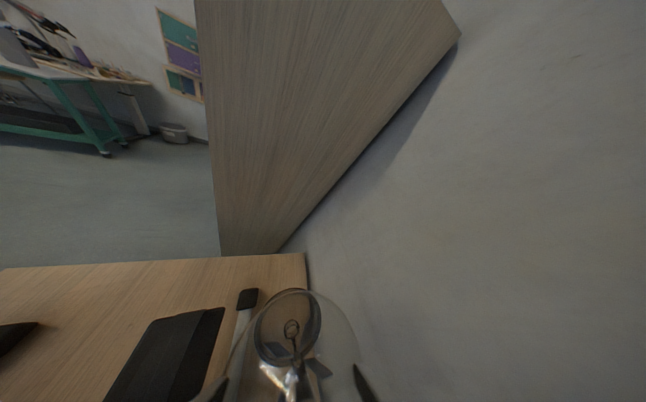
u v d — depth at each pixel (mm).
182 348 150
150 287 302
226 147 285
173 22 1141
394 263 219
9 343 196
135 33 1224
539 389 101
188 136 1980
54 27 1055
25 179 884
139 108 1646
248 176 359
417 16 182
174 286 318
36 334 217
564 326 99
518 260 122
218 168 324
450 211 173
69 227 779
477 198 155
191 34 1203
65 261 674
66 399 190
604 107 106
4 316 219
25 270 260
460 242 158
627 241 89
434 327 159
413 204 216
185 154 1723
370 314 233
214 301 322
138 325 258
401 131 275
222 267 383
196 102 1688
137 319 263
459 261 154
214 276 360
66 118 1094
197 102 1690
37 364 200
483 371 123
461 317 143
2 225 692
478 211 151
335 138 310
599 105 108
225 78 201
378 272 240
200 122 1870
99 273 291
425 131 230
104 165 1177
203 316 205
